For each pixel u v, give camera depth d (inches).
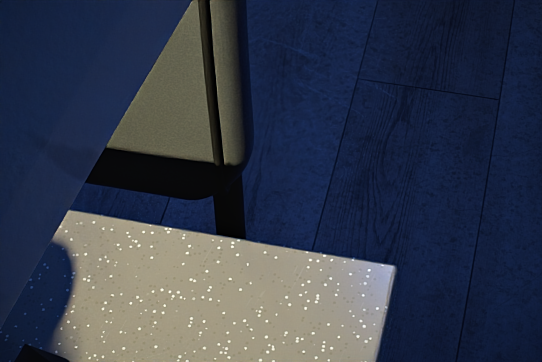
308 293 20.44
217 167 24.94
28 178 2.71
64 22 2.62
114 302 20.56
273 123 61.92
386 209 58.14
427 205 58.13
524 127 60.75
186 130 24.46
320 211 58.31
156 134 24.72
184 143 24.77
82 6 2.64
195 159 25.11
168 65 23.14
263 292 20.51
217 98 23.58
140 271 20.93
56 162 2.78
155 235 21.38
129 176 26.04
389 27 65.67
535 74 62.94
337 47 64.96
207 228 58.10
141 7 2.79
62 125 2.73
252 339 19.95
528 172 58.97
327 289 20.47
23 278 2.88
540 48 64.07
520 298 54.55
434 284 55.34
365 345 19.75
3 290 2.82
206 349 19.89
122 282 20.81
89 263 21.09
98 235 21.46
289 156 60.52
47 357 4.43
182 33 22.49
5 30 2.51
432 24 65.63
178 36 22.56
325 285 20.52
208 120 24.13
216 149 24.53
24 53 2.57
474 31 65.13
